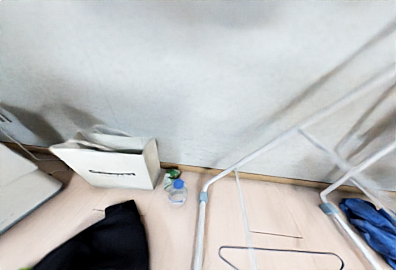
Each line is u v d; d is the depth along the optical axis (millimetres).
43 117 438
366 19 198
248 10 203
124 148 457
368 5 187
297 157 468
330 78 264
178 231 399
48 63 297
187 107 351
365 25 203
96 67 293
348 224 476
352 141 385
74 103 379
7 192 317
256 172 577
